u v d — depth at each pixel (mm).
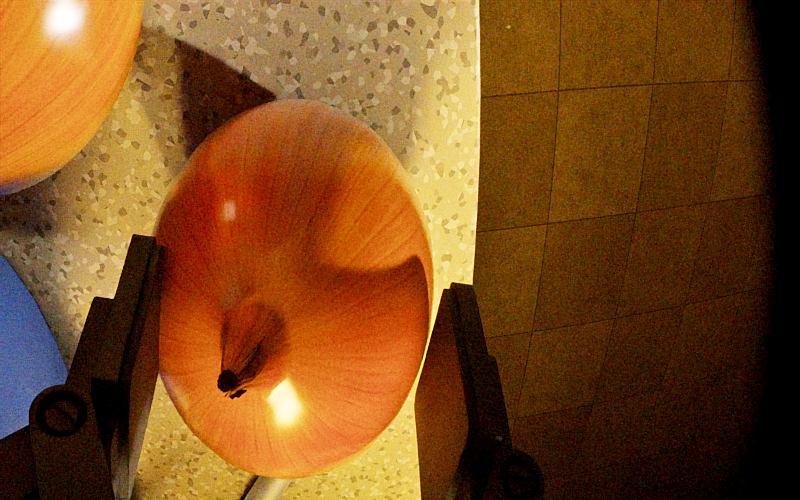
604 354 1185
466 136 169
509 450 102
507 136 1038
